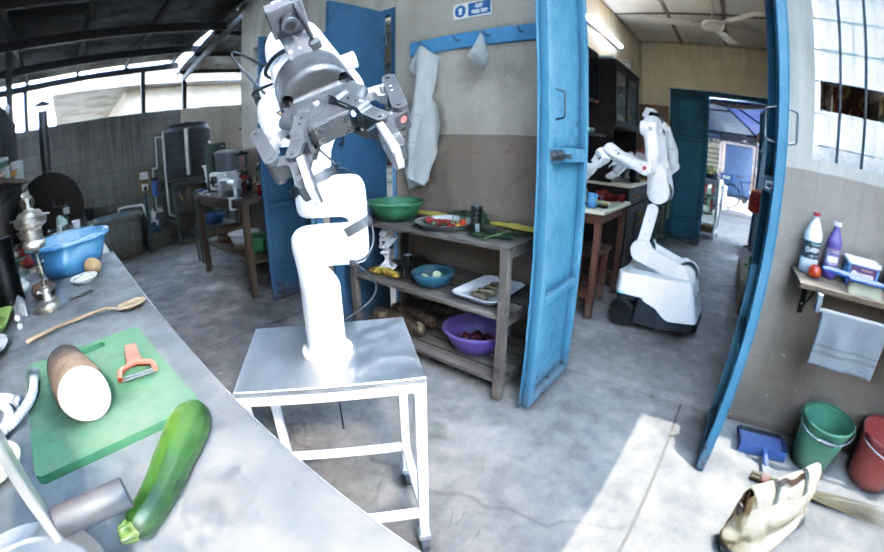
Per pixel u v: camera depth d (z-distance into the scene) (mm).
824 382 1226
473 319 2316
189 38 4125
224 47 4646
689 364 2090
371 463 1502
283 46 329
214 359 2214
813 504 978
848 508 892
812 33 938
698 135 4396
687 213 4796
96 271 1007
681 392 1840
